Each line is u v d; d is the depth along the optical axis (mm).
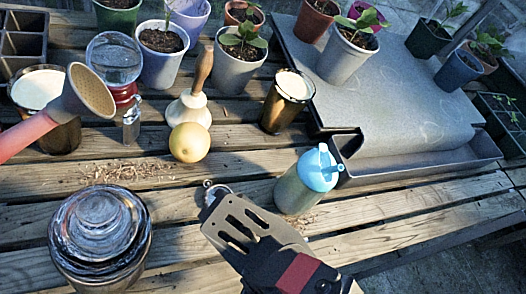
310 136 614
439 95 768
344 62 571
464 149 792
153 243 404
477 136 787
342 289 186
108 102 304
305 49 666
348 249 502
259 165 537
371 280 1374
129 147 470
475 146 792
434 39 782
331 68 594
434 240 1248
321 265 206
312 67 636
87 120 471
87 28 587
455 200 668
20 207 371
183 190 462
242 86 594
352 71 596
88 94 276
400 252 1154
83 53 542
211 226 266
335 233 1103
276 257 239
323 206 534
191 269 402
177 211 440
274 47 735
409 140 631
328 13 659
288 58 638
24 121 292
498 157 719
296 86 525
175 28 526
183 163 488
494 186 753
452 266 1584
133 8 527
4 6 540
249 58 555
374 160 642
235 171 513
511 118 884
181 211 442
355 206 559
